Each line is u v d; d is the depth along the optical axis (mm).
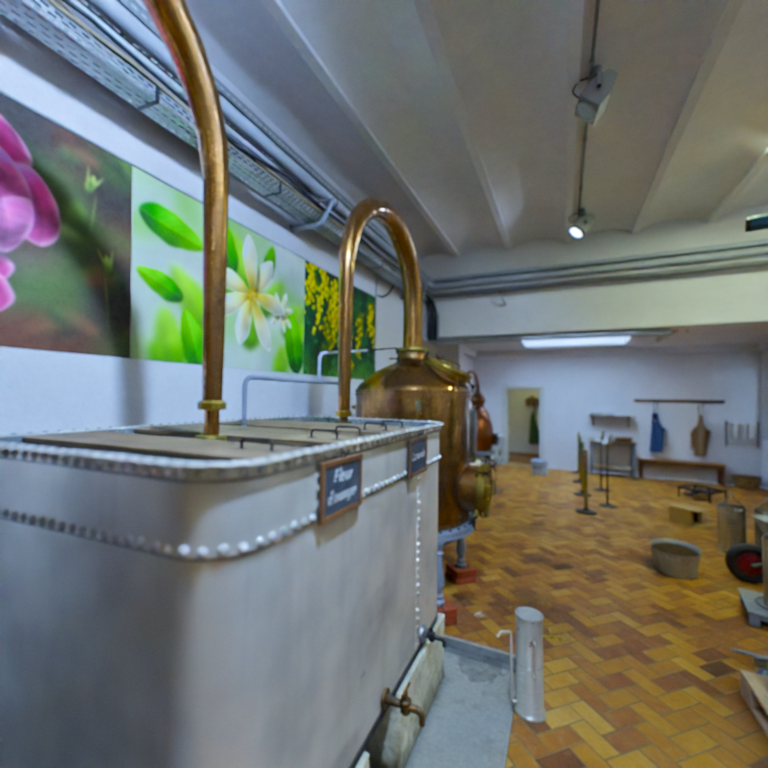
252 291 3253
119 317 2299
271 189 3065
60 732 1155
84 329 2138
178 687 984
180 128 2402
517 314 6180
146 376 2449
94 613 1115
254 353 3277
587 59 2834
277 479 1110
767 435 8542
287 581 1163
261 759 1078
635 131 3646
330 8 2537
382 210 2970
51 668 1183
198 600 985
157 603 1018
